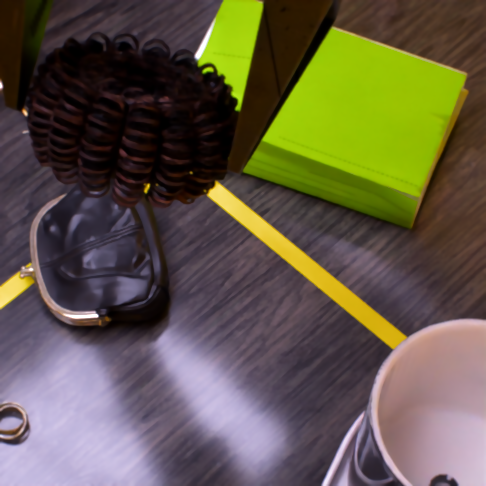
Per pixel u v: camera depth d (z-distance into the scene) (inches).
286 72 19.65
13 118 36.87
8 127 36.72
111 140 20.16
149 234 33.74
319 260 35.04
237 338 33.87
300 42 19.28
